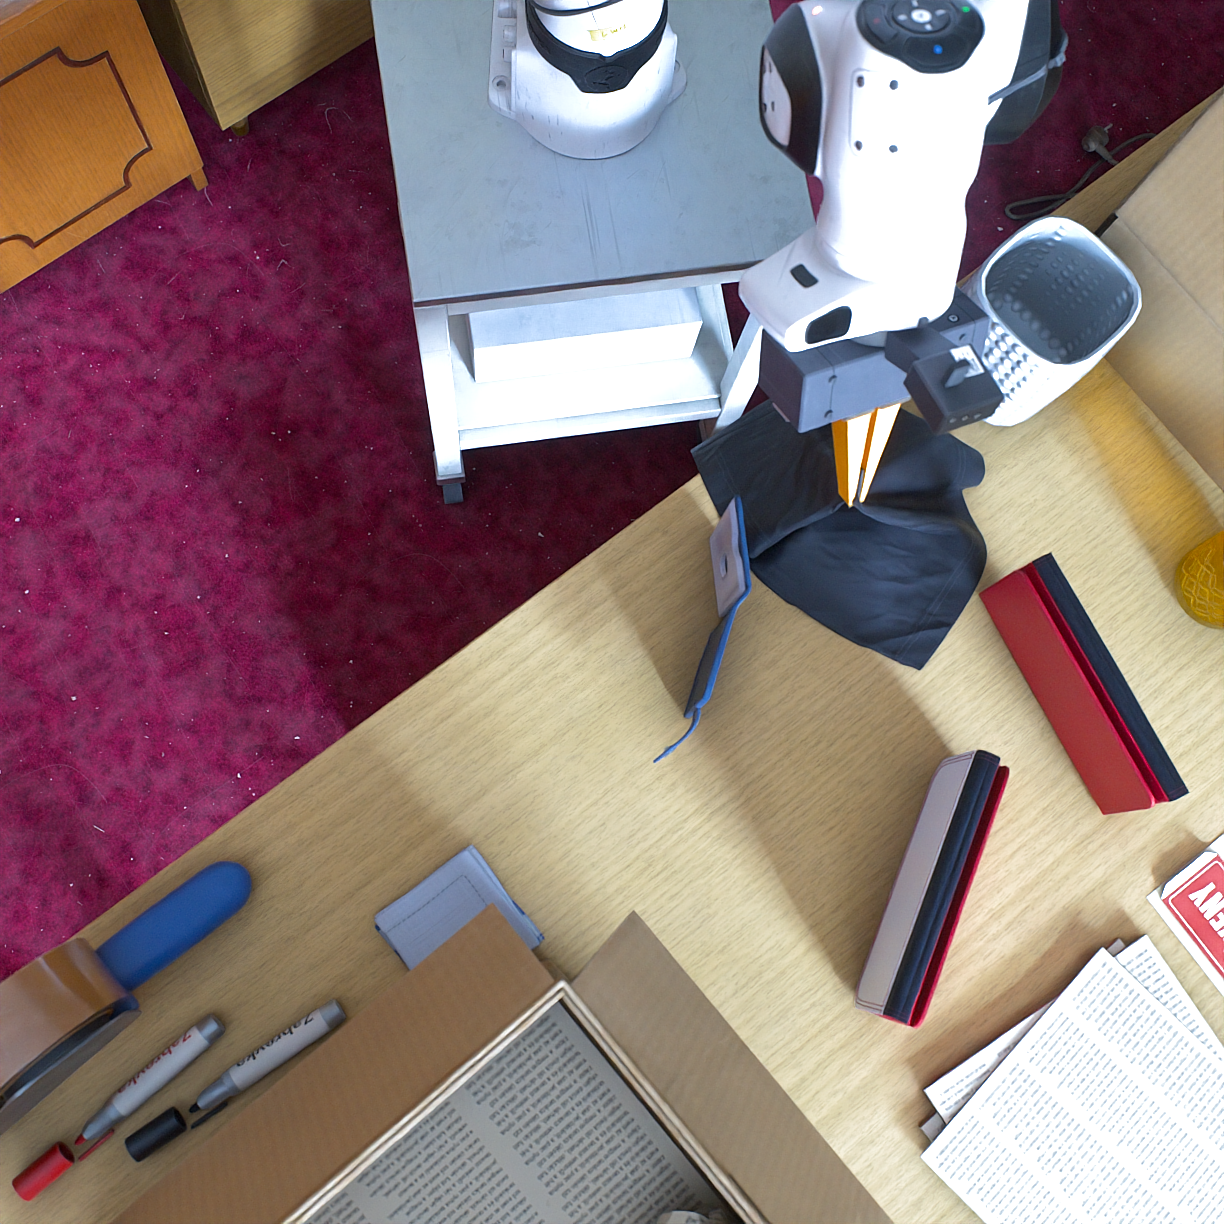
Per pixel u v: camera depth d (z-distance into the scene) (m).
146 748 1.721
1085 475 1.072
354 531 1.800
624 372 1.639
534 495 1.827
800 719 1.014
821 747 1.011
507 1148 0.927
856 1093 0.960
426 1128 0.926
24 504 1.777
